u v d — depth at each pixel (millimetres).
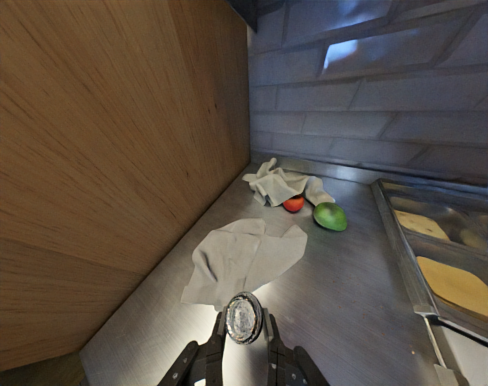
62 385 210
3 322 131
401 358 166
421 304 191
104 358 188
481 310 208
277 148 512
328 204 277
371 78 284
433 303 182
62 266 157
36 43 105
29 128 113
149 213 237
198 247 297
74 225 156
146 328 208
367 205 357
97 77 138
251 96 430
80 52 125
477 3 191
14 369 159
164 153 229
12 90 103
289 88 365
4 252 120
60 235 148
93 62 133
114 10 135
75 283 172
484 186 300
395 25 232
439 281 240
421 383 152
